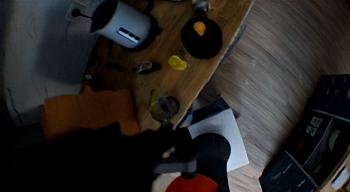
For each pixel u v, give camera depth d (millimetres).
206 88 1281
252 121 1167
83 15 332
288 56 943
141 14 343
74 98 237
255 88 1129
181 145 92
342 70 525
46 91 360
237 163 578
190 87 423
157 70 432
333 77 467
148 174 64
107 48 513
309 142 729
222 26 367
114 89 517
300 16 745
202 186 257
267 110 1104
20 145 178
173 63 406
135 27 338
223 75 1217
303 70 881
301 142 780
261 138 1144
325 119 551
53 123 163
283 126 1042
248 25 1058
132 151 85
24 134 227
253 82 1129
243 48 1119
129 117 448
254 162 1181
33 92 279
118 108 402
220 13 361
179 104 439
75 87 559
